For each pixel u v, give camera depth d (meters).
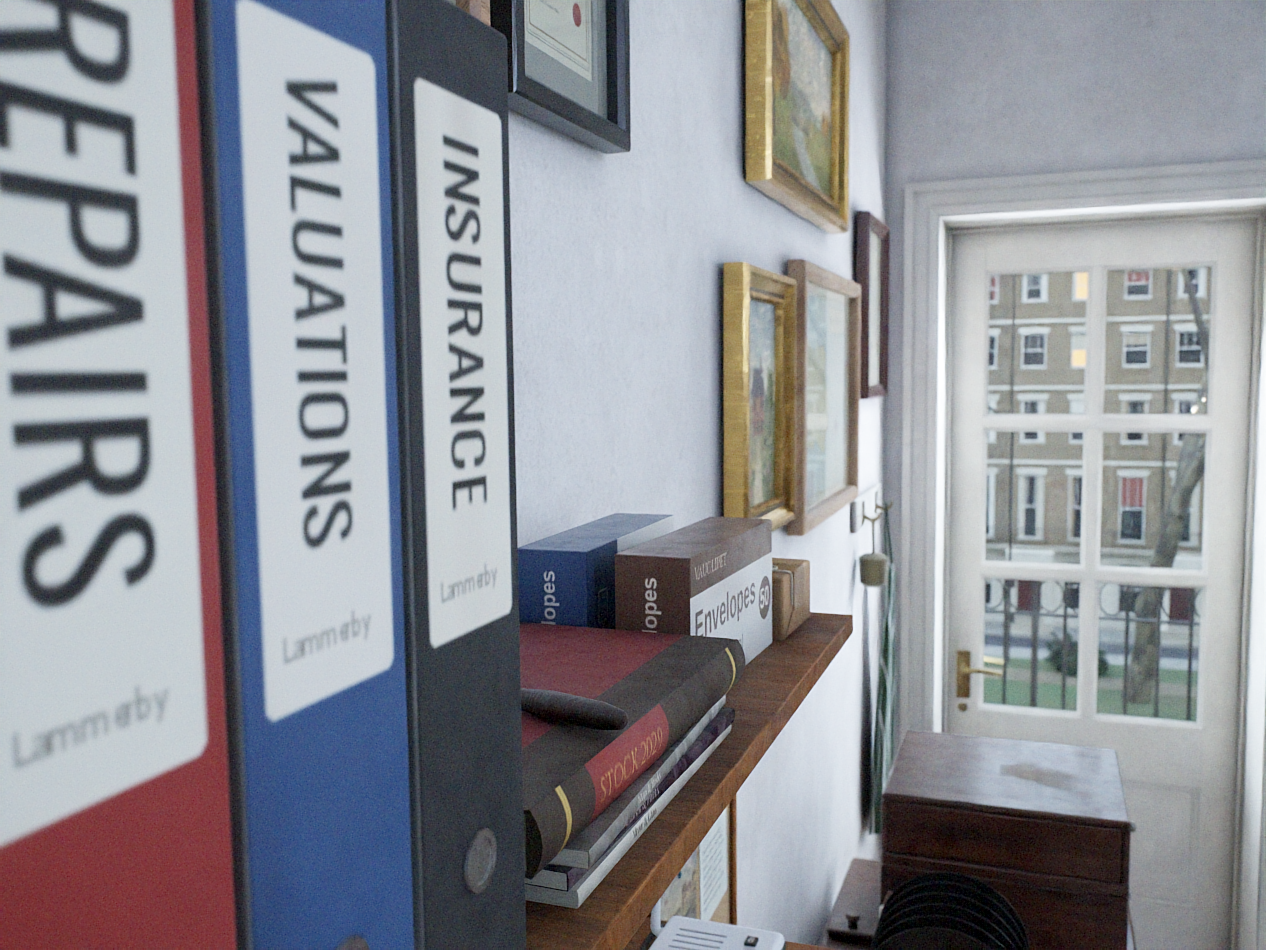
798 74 1.931
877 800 2.905
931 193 3.058
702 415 1.488
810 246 2.144
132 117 0.235
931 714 3.188
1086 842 1.971
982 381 3.353
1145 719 3.287
